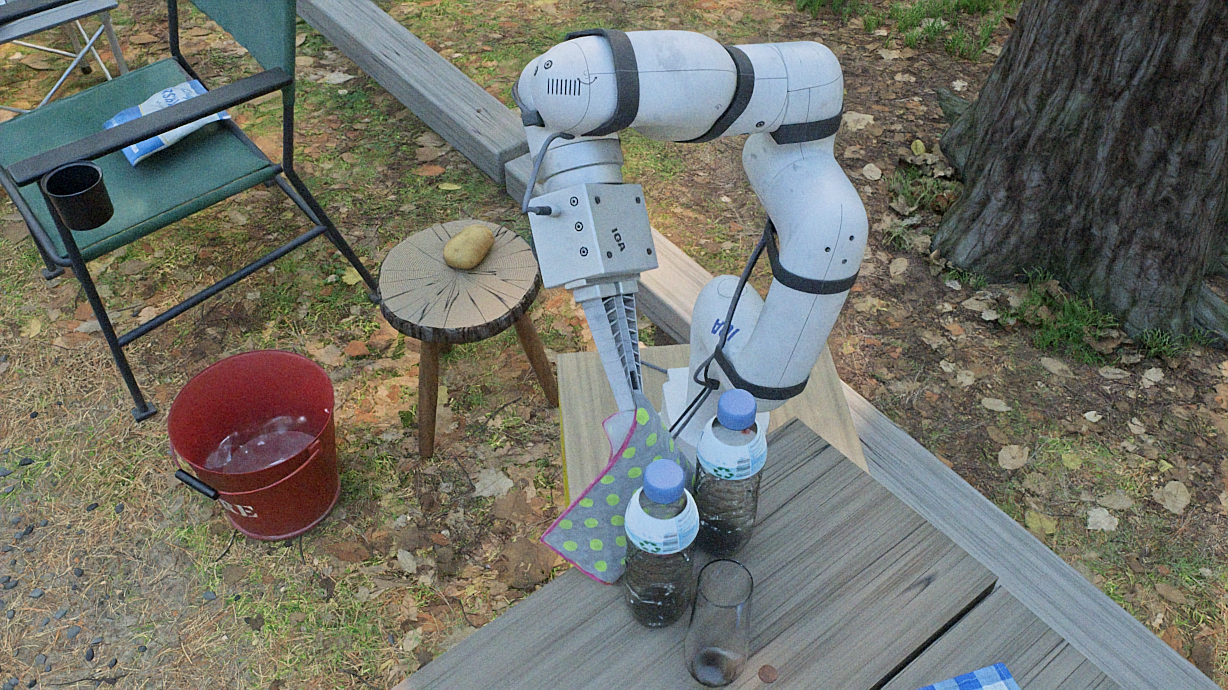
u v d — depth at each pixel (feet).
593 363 4.809
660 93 2.847
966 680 3.186
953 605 3.362
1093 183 7.469
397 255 6.556
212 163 6.942
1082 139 7.297
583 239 2.900
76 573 6.361
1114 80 6.955
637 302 7.883
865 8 10.897
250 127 9.481
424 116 9.484
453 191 8.862
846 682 3.186
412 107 9.604
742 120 3.115
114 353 6.765
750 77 3.001
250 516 6.291
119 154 7.119
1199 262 7.445
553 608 3.354
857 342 7.674
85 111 7.353
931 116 9.611
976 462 6.944
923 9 10.567
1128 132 7.109
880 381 7.425
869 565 3.462
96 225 5.787
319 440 6.031
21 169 5.736
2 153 7.041
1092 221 7.647
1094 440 7.068
